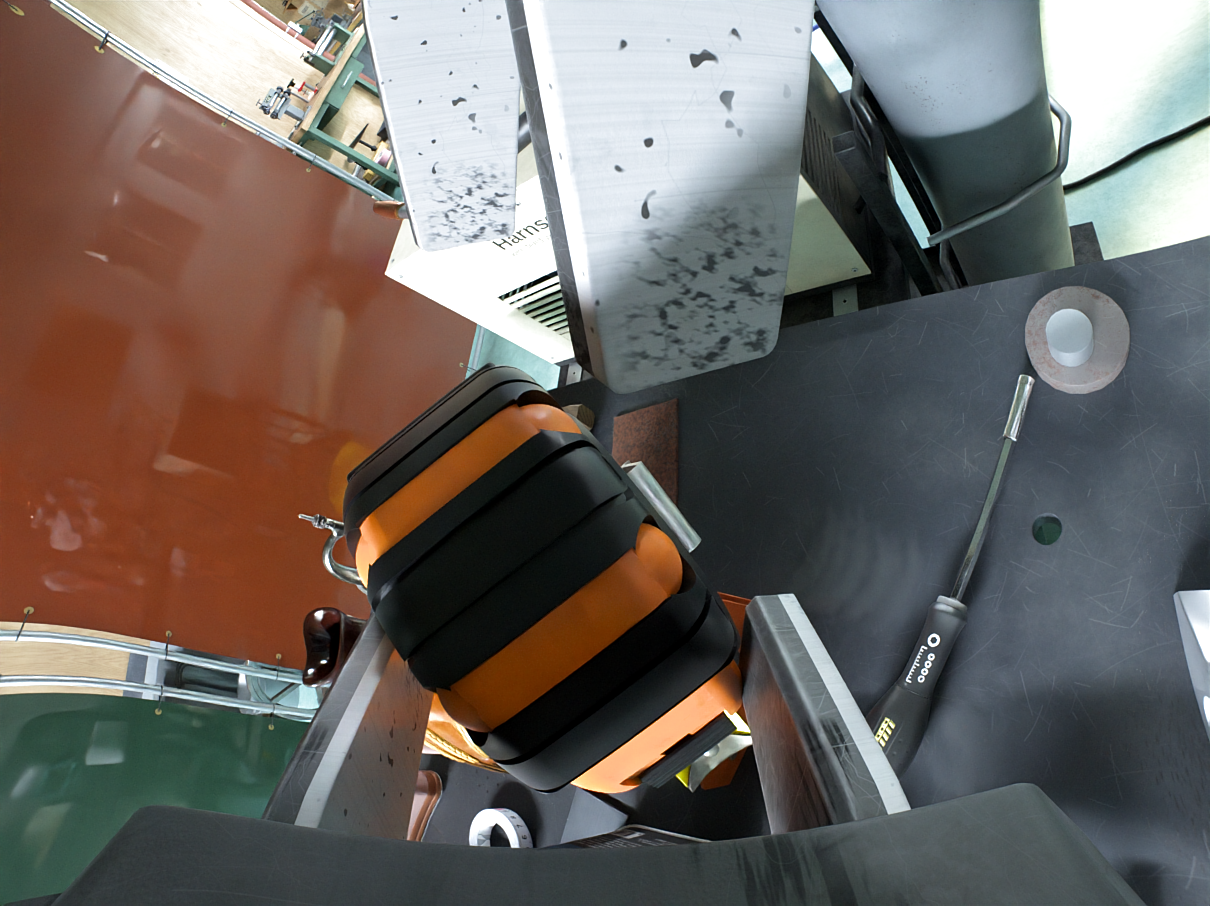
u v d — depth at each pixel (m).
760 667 0.099
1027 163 0.515
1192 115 0.925
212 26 3.029
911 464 0.330
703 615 0.089
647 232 0.052
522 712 0.083
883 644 0.311
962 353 0.325
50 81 1.101
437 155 0.111
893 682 0.300
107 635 2.438
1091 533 0.251
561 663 0.084
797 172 0.057
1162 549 0.225
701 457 0.431
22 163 1.052
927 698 0.269
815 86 0.634
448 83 0.105
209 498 1.341
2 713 0.949
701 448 0.433
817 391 0.385
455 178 0.115
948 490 0.311
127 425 1.186
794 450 0.384
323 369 1.626
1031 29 0.410
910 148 0.572
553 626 0.083
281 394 1.522
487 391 0.101
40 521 1.020
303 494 1.547
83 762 1.021
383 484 0.096
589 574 0.084
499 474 0.089
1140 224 0.933
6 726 0.951
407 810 0.090
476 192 0.119
